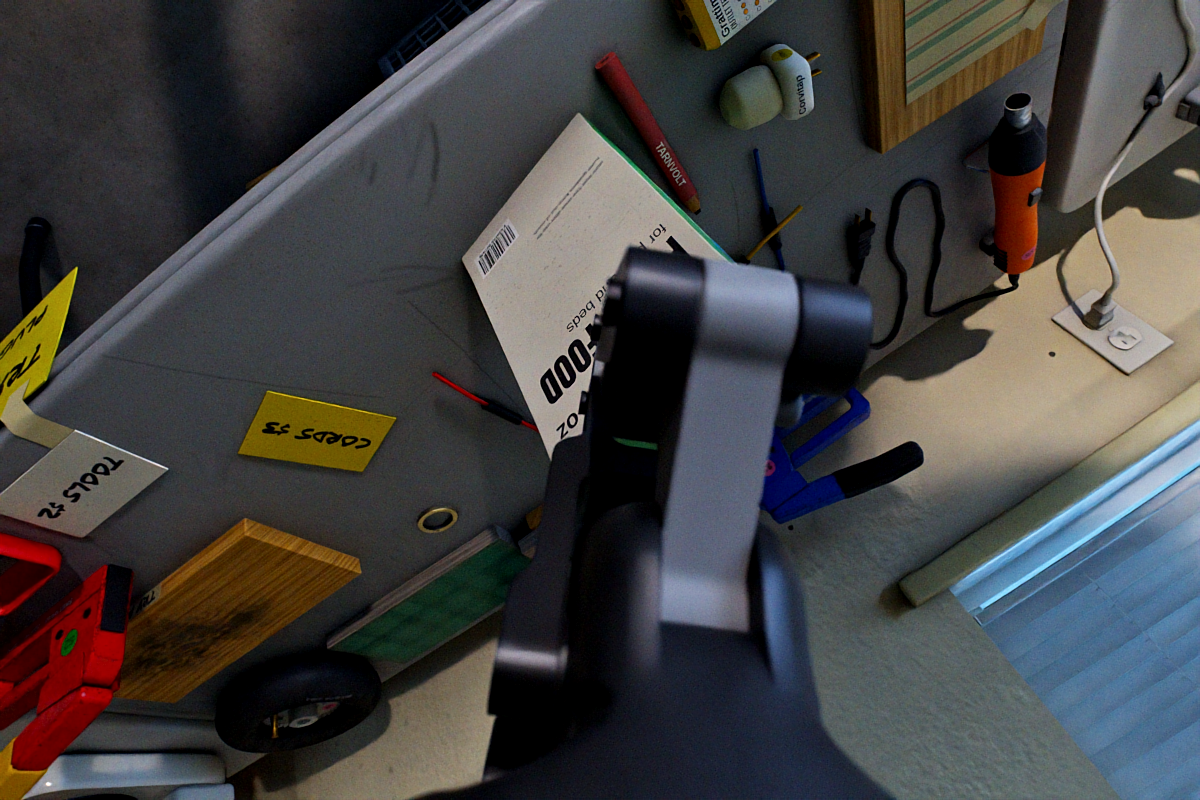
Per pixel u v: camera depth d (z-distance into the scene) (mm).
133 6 768
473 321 461
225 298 369
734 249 518
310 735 758
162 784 709
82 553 462
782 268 550
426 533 630
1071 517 680
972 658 606
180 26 805
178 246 1012
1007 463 684
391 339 442
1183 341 658
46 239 916
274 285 376
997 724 568
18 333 443
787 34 394
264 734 714
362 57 929
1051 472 658
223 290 365
